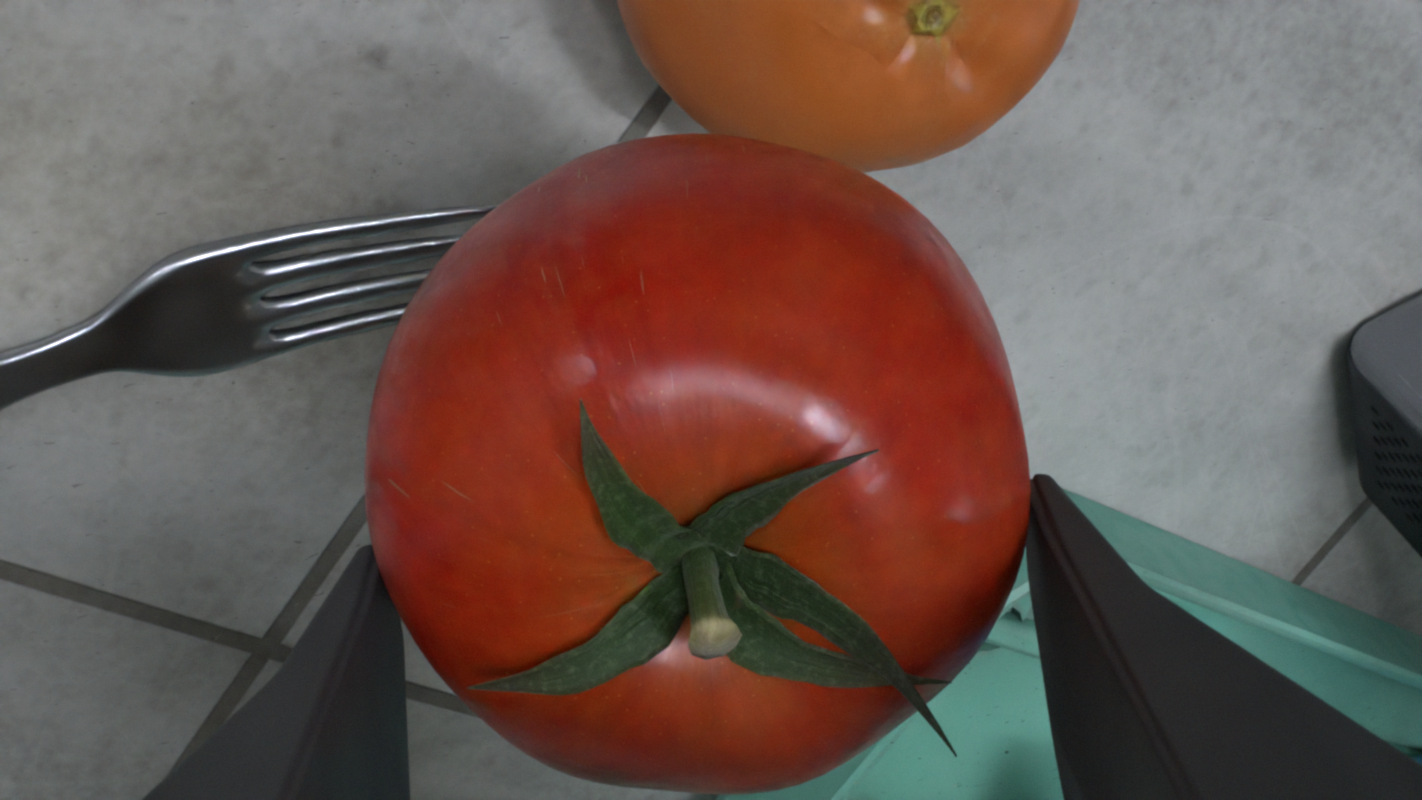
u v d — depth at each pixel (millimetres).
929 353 204
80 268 303
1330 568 459
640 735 210
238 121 298
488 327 201
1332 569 460
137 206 300
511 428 198
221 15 288
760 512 201
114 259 304
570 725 210
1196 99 364
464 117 312
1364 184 392
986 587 212
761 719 209
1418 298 411
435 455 202
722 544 205
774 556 203
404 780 224
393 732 221
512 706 211
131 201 299
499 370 199
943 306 208
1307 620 424
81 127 289
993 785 445
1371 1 365
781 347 197
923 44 270
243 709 198
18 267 298
